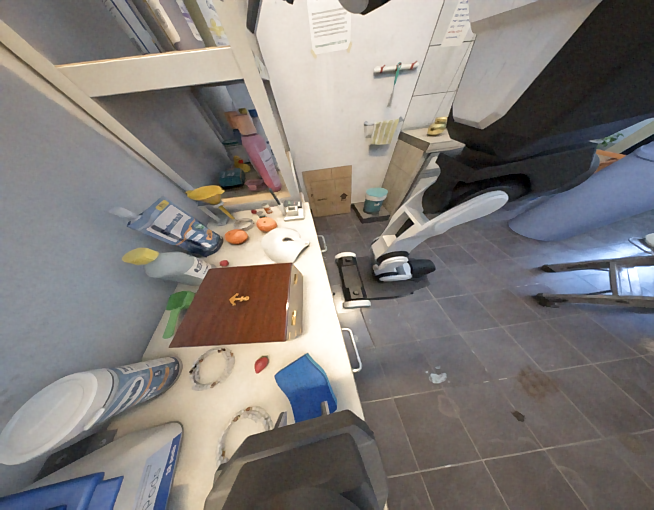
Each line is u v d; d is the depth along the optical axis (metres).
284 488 0.076
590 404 0.695
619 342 0.829
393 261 0.579
